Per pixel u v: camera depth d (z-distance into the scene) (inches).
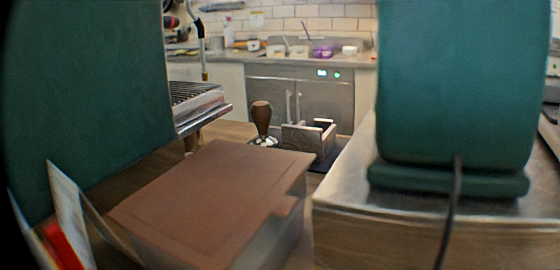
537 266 8.89
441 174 10.34
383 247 10.76
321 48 75.91
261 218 9.47
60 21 9.03
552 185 10.38
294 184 11.75
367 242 10.92
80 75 10.68
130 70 13.92
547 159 12.59
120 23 12.75
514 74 8.46
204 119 20.71
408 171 10.71
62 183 7.97
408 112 9.99
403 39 9.35
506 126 8.99
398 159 10.81
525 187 9.28
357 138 16.20
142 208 9.18
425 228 9.95
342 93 67.88
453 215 8.60
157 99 16.17
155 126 16.12
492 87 8.83
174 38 102.22
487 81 8.83
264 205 10.19
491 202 10.04
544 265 8.77
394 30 9.38
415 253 10.41
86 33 10.70
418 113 9.89
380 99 10.39
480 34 8.50
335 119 70.26
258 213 9.73
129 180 17.79
